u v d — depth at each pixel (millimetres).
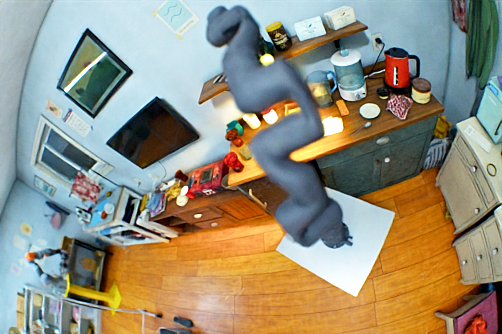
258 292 1513
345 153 981
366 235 678
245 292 1568
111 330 2047
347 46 913
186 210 1596
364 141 861
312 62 1021
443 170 920
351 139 875
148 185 2094
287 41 801
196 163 1786
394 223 1229
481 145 506
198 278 1887
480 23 271
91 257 2985
